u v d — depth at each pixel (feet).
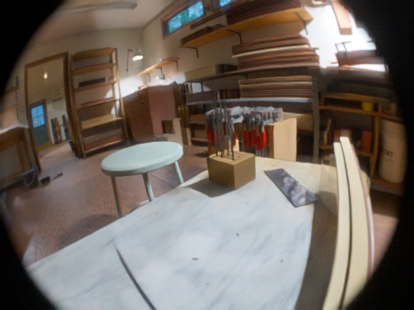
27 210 3.923
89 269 0.637
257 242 0.757
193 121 8.301
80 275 0.590
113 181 2.483
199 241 0.824
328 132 3.489
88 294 0.495
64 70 8.479
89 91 9.710
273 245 0.716
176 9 7.723
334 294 0.276
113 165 2.139
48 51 6.938
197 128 8.969
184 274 0.639
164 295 0.539
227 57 6.794
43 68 10.707
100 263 0.686
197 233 0.882
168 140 8.148
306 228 0.760
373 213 2.275
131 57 11.012
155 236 0.885
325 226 0.728
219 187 1.318
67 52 7.915
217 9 6.062
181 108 8.786
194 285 0.581
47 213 3.840
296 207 0.933
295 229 0.776
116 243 0.834
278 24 4.669
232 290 0.537
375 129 2.492
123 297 0.515
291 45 3.994
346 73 2.447
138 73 11.642
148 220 1.026
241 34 5.896
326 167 1.327
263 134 2.985
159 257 0.740
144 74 11.743
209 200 1.170
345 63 2.722
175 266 0.684
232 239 0.807
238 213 0.996
